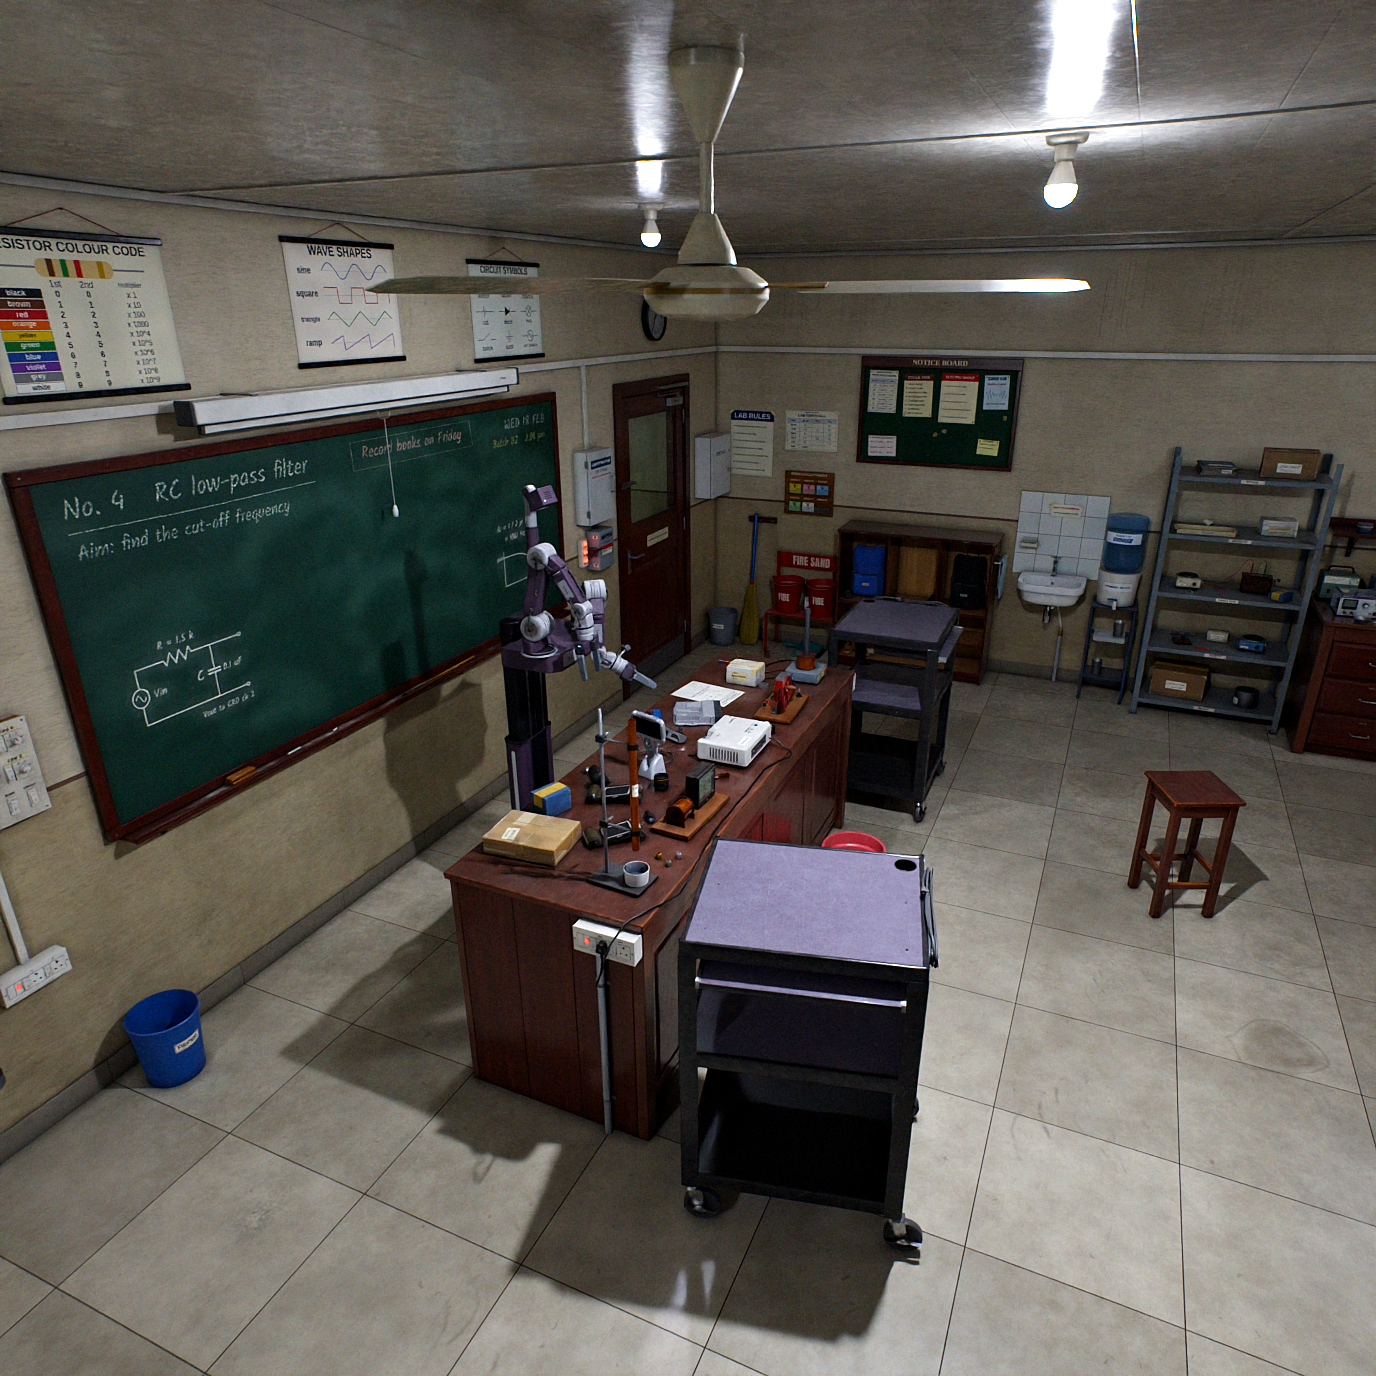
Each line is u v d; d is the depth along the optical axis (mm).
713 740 3908
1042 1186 3081
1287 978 4023
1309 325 5841
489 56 1460
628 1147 3239
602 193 3238
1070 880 4723
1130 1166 3150
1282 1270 2817
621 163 2513
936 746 5714
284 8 1234
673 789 3726
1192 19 1305
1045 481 6781
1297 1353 2601
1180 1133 3274
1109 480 6605
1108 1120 3329
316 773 4245
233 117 1930
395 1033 3756
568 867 3213
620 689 6841
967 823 5253
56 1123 3353
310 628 4051
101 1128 3329
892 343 6883
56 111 1900
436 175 2727
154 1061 3433
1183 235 5353
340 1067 3588
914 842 5072
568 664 3872
